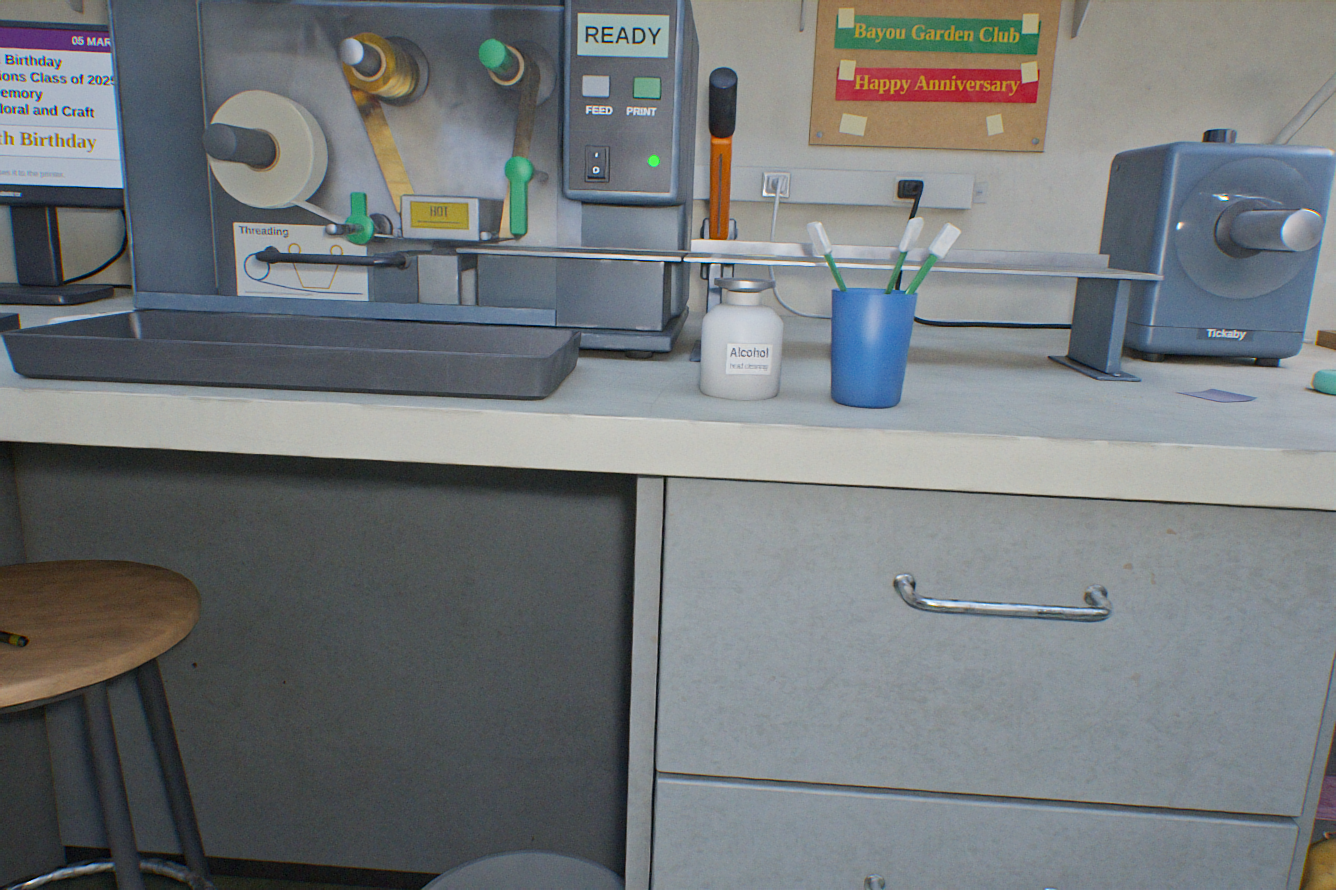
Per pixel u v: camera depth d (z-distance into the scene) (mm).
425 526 1341
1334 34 1143
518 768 1418
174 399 604
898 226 1225
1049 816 658
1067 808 659
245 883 1499
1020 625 629
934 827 666
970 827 664
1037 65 1166
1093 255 895
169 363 626
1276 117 1167
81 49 1064
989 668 637
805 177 1196
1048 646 631
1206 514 604
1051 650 631
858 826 670
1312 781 660
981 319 1245
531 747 1409
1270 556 607
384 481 1330
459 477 1321
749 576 633
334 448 605
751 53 1190
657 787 675
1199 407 691
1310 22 1141
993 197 1210
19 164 1073
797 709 653
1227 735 637
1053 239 1216
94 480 1358
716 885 688
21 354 629
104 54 1066
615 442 592
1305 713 630
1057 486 580
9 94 1064
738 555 631
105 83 1070
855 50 1176
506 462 599
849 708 650
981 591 625
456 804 1439
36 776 1439
